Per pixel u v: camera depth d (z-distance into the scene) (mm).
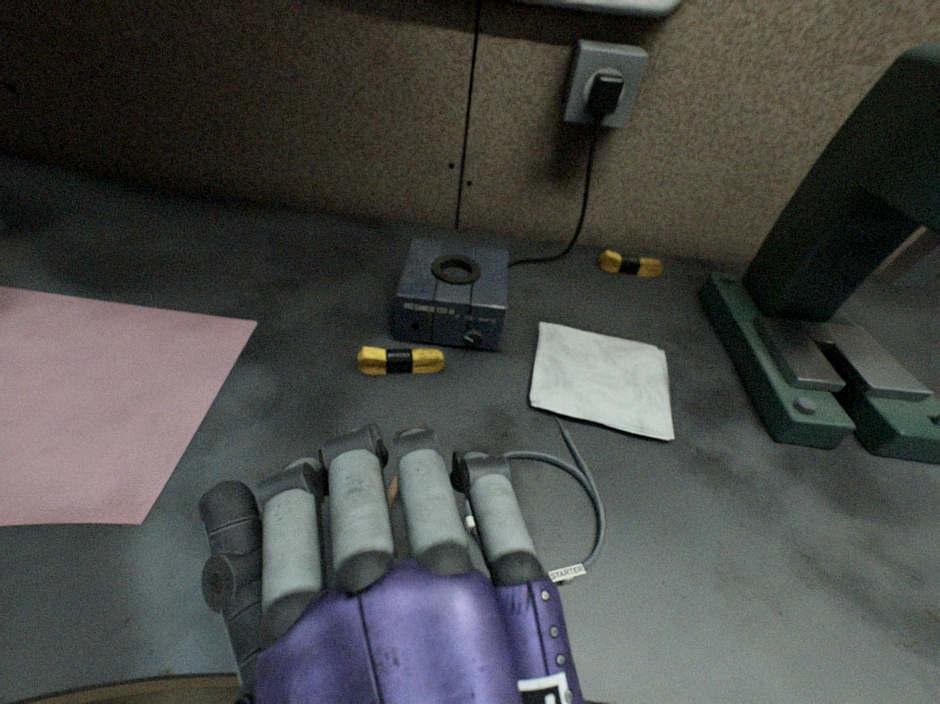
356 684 203
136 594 380
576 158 751
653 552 447
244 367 553
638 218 812
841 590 448
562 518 461
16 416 480
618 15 636
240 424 497
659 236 832
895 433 543
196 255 694
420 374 575
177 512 425
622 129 722
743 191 776
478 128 729
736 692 379
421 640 209
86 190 776
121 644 360
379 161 769
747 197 782
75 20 691
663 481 505
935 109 500
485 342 605
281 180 798
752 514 489
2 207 712
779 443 561
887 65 679
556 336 637
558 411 542
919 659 423
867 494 526
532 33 650
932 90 519
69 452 457
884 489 533
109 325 575
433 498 258
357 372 566
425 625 211
